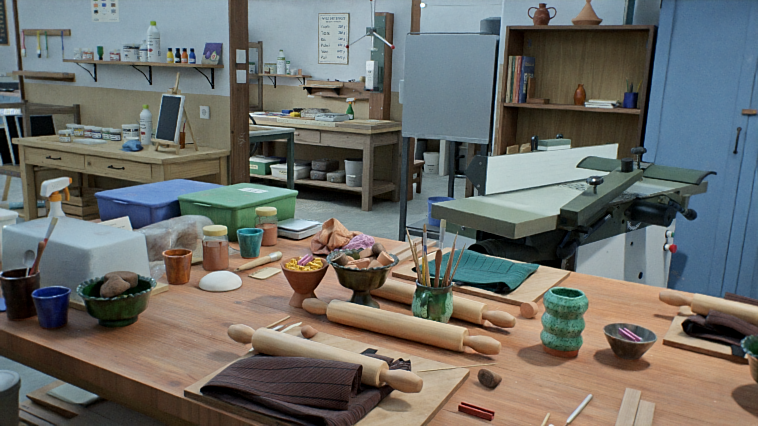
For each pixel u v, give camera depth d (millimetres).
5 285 1387
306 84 6879
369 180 6102
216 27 4253
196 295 1602
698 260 3267
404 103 4522
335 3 6720
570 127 3943
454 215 2138
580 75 3863
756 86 3012
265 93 7376
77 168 4333
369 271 1459
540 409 1112
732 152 3105
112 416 1640
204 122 4450
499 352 1292
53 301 1350
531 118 4053
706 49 3092
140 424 1608
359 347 1301
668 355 1349
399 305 1581
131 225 2218
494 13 8316
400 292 1573
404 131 4559
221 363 1242
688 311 1570
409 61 4448
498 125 4179
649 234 2614
